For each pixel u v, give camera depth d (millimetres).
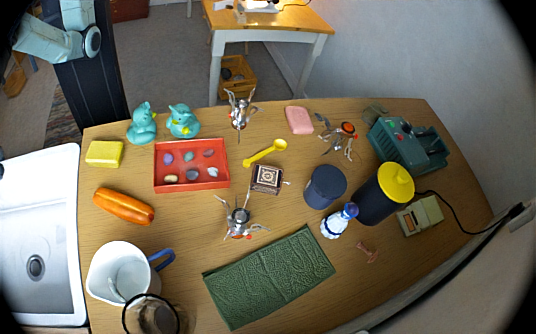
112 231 449
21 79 1589
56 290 507
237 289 437
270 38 1429
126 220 457
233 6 1376
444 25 759
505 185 654
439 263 548
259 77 2197
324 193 502
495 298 192
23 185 522
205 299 423
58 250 573
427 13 815
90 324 337
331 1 1409
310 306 451
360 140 719
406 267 529
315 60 1771
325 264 492
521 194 581
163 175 537
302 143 665
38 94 1646
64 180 591
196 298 421
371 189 507
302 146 660
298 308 445
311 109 745
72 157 509
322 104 768
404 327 315
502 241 408
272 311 427
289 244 503
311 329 425
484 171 750
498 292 200
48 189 589
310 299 458
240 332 401
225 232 502
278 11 1390
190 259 459
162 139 589
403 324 333
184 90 1944
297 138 671
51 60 399
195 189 532
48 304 473
